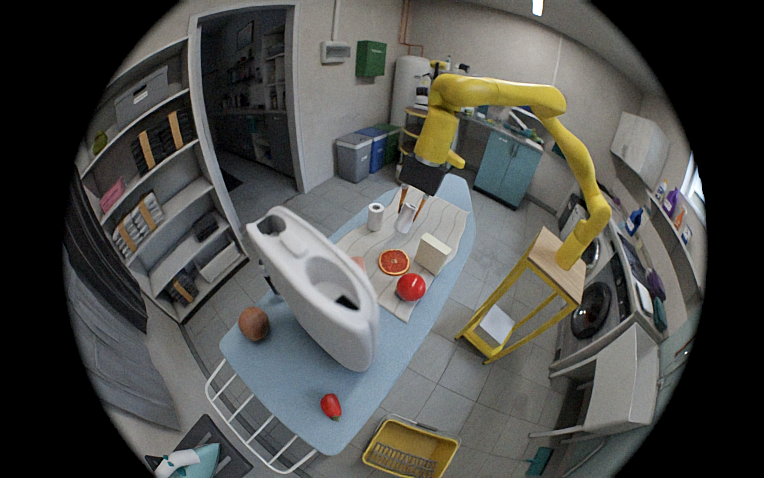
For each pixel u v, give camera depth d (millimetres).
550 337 1292
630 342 416
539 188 2431
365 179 2484
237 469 171
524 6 613
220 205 1126
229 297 1336
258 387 330
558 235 2192
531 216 2371
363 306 193
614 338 611
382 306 494
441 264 519
